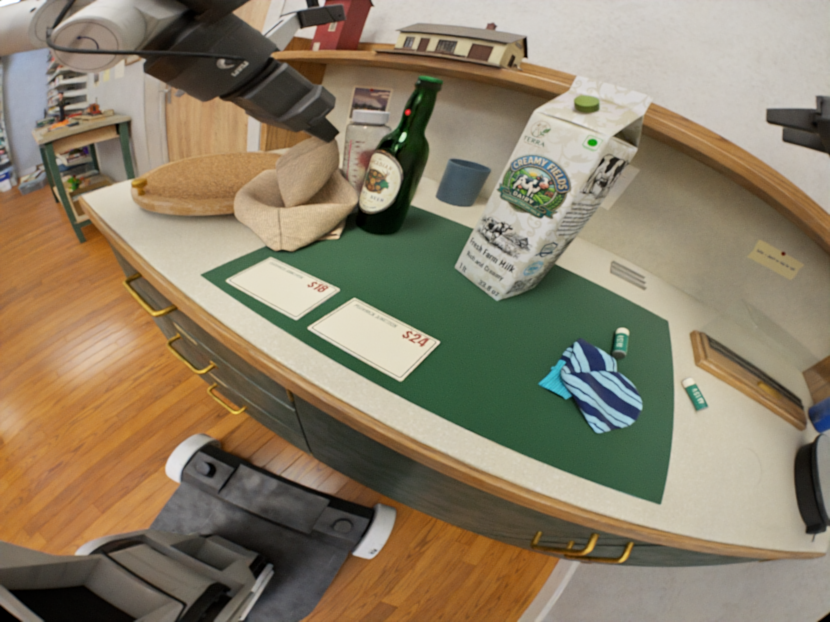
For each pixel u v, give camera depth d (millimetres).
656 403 246
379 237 361
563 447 195
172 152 1192
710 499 162
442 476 258
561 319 315
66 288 1002
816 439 188
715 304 460
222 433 809
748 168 221
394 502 768
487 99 430
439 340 254
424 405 204
